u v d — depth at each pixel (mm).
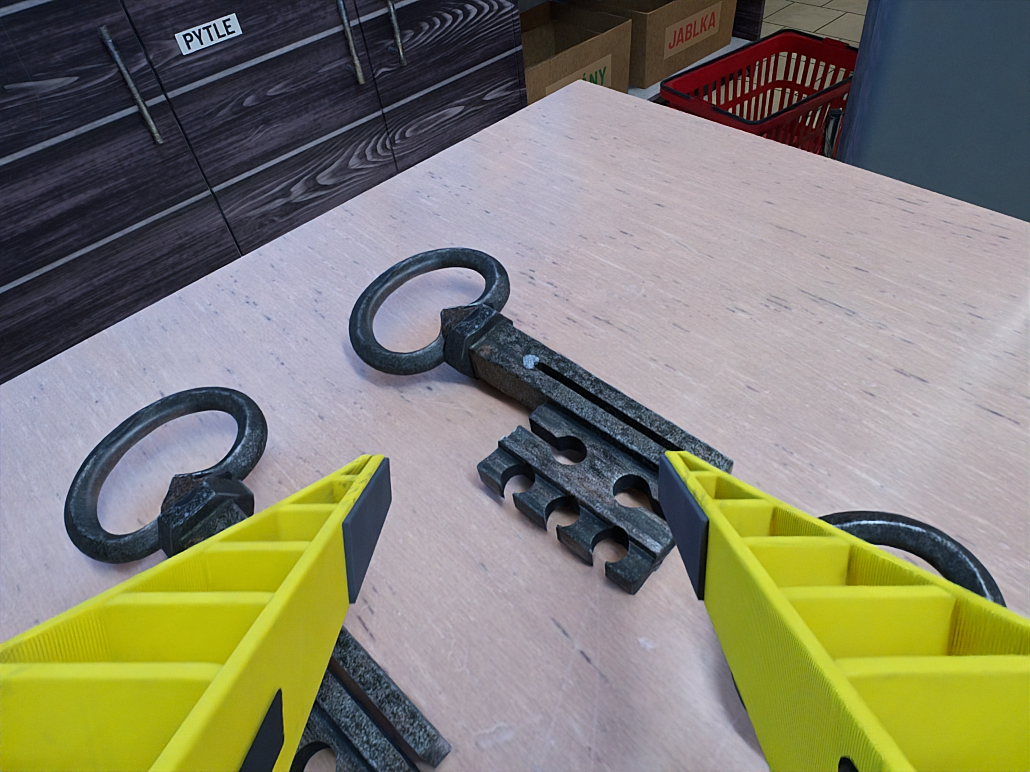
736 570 84
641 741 134
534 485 167
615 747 134
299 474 190
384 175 1390
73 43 940
